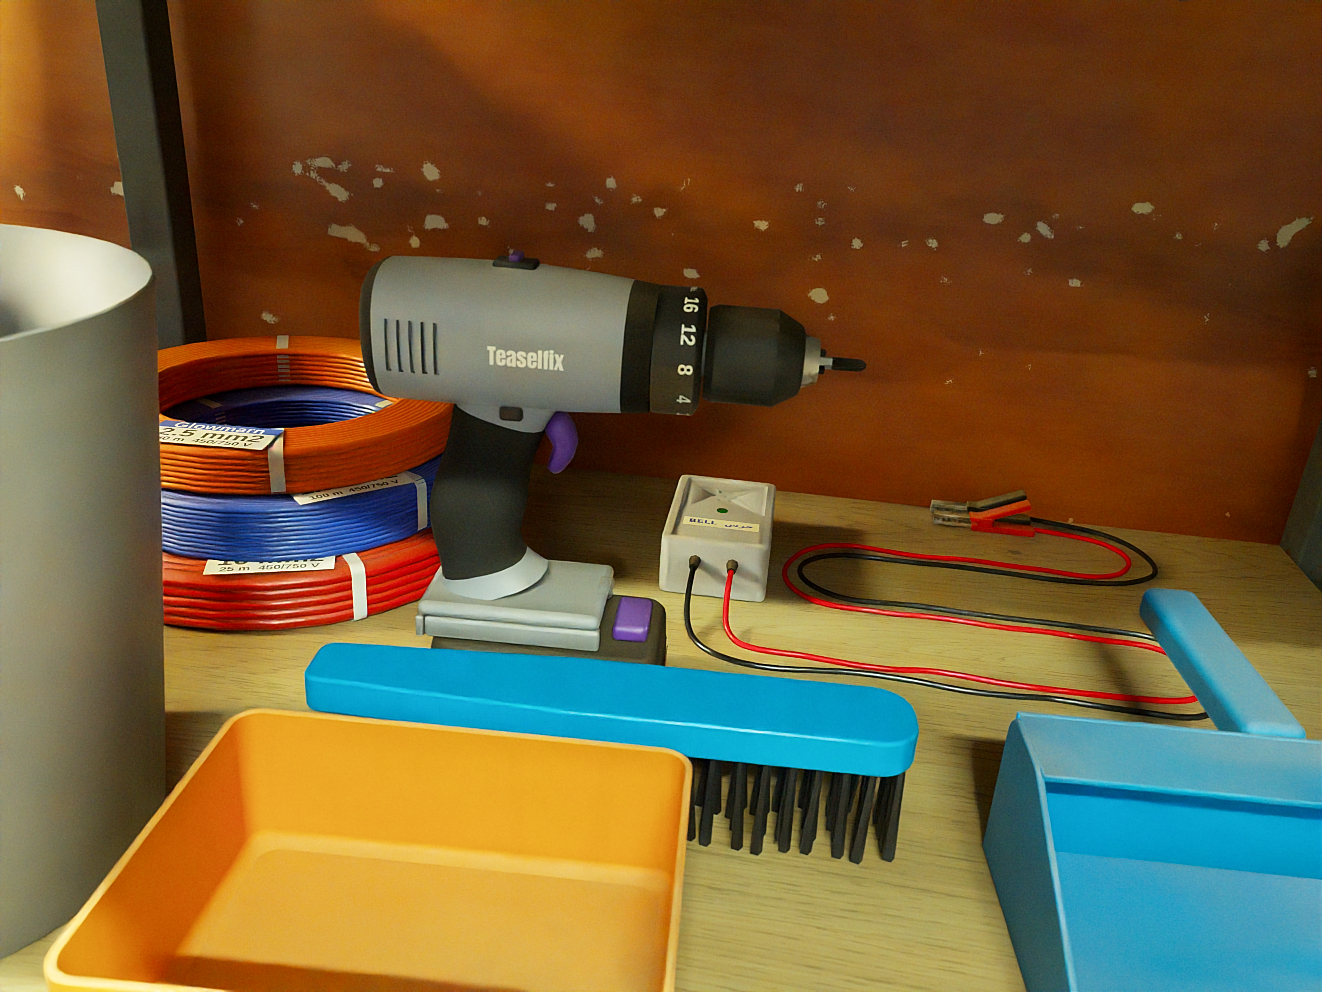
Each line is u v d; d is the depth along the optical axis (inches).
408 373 19.50
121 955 14.80
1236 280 31.82
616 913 17.74
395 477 26.15
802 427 35.31
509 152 33.16
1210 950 17.95
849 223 32.62
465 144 33.25
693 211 33.10
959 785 21.55
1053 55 30.18
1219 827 19.35
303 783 18.34
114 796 17.25
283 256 35.44
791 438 35.51
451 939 17.06
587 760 17.68
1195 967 17.60
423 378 19.52
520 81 32.32
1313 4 28.96
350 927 17.17
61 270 18.74
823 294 33.55
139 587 16.72
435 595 21.62
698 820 20.13
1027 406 34.06
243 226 35.23
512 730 18.60
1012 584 29.61
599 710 18.37
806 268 33.31
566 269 19.79
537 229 33.96
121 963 14.82
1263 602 29.57
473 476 20.73
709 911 18.11
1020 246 32.23
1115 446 34.18
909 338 33.72
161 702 18.62
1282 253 31.38
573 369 19.17
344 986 16.16
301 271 35.56
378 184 34.09
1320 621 28.79
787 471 35.98
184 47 33.29
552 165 33.14
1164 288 32.16
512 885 18.16
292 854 18.53
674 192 32.96
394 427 26.21
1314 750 18.33
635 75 31.82
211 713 22.22
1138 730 18.51
